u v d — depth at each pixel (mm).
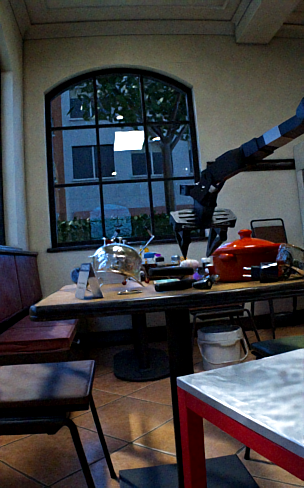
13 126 3335
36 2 3444
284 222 4048
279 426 449
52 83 3878
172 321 1204
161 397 2244
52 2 3478
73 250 3799
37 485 1338
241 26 3909
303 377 616
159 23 3978
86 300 894
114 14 3791
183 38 4060
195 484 655
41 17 3700
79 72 3941
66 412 997
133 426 1858
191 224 893
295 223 4061
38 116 3842
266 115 4103
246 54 4127
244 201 4014
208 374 691
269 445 450
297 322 3976
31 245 3758
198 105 4027
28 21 3706
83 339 3090
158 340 3812
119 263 1117
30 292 3149
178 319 1200
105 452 1385
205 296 872
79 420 1970
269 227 3897
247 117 4078
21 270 2950
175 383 1196
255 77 4120
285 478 1265
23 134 3786
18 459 1548
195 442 662
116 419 1960
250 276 983
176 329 1199
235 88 4085
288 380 611
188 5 3723
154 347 3558
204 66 4064
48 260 3767
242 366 719
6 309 2340
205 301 872
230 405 535
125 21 3905
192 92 4096
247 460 1429
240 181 4023
